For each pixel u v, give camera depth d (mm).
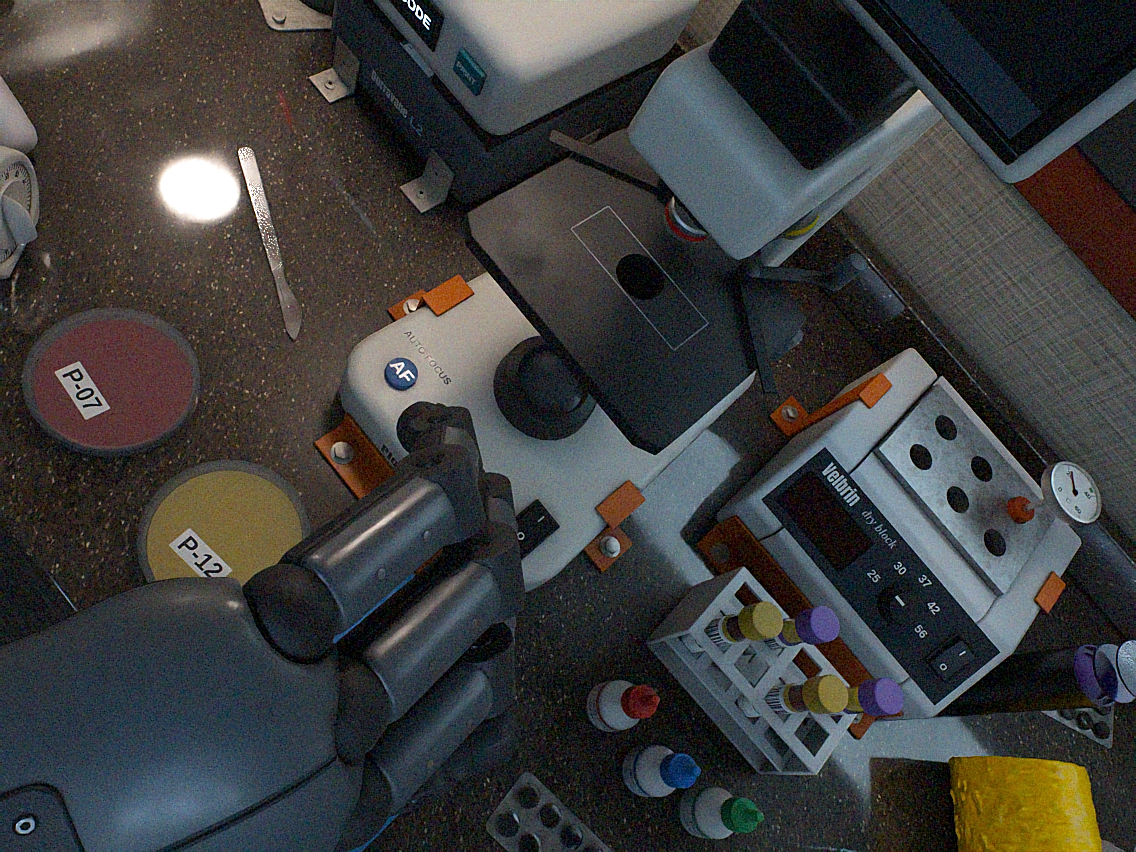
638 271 436
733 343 412
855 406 576
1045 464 665
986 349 668
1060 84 229
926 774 588
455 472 172
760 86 273
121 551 461
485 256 381
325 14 644
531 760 497
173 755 127
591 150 420
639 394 381
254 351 529
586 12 533
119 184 538
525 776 492
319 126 607
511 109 529
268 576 143
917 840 566
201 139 570
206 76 590
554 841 484
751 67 271
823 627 471
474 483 178
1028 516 577
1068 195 558
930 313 679
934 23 243
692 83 281
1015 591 564
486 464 499
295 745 138
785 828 537
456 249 610
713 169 289
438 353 515
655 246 417
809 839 540
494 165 581
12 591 1207
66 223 516
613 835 498
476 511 178
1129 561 659
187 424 498
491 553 184
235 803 134
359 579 149
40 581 1224
